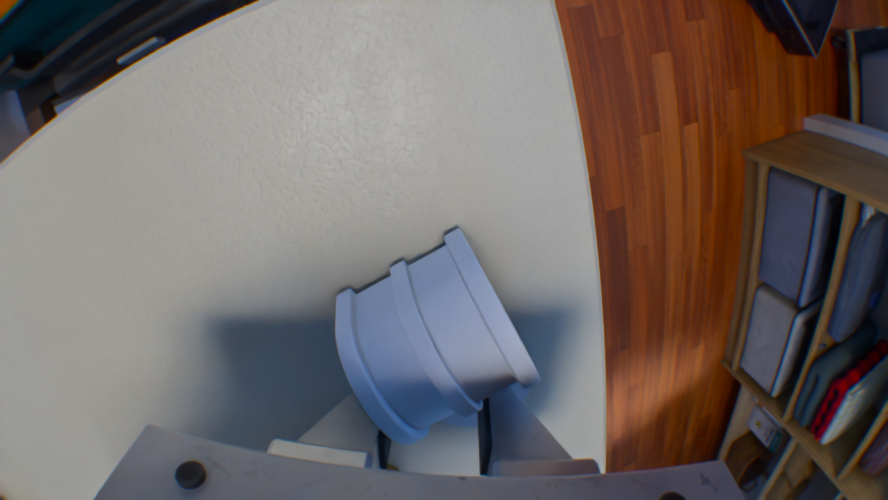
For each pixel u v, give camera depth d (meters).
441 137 0.107
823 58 0.889
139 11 0.194
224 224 0.107
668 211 1.027
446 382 0.093
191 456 0.063
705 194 1.025
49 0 0.142
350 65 0.095
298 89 0.095
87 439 0.133
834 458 0.795
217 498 0.056
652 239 1.056
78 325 0.110
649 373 1.302
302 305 0.121
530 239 0.124
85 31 0.176
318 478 0.064
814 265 0.837
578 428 0.170
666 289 1.145
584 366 0.152
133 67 0.085
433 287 0.103
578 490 0.063
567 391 0.157
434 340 0.096
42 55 0.193
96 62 0.237
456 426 0.155
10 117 0.320
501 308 0.091
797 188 0.822
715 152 0.973
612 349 1.209
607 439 1.432
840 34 0.855
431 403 0.098
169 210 0.102
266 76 0.092
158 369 0.123
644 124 0.909
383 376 0.096
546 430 0.102
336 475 0.065
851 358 0.798
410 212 0.114
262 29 0.087
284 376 0.132
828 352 0.852
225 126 0.096
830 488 1.047
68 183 0.091
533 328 0.139
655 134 0.924
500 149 0.111
